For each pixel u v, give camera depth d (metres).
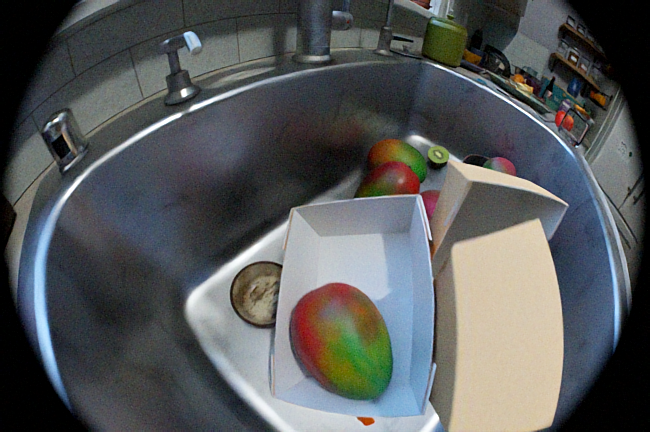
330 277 0.262
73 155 0.099
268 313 0.252
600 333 0.051
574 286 0.124
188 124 0.161
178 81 0.152
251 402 0.178
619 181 0.415
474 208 0.221
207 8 0.168
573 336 0.085
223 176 0.224
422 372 0.140
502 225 0.223
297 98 0.238
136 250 0.170
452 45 0.391
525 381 0.054
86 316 0.073
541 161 0.328
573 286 0.126
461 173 0.155
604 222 0.107
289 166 0.299
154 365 0.112
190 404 0.108
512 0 0.411
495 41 1.078
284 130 0.254
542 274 0.079
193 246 0.240
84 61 0.093
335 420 0.173
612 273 0.067
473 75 0.452
